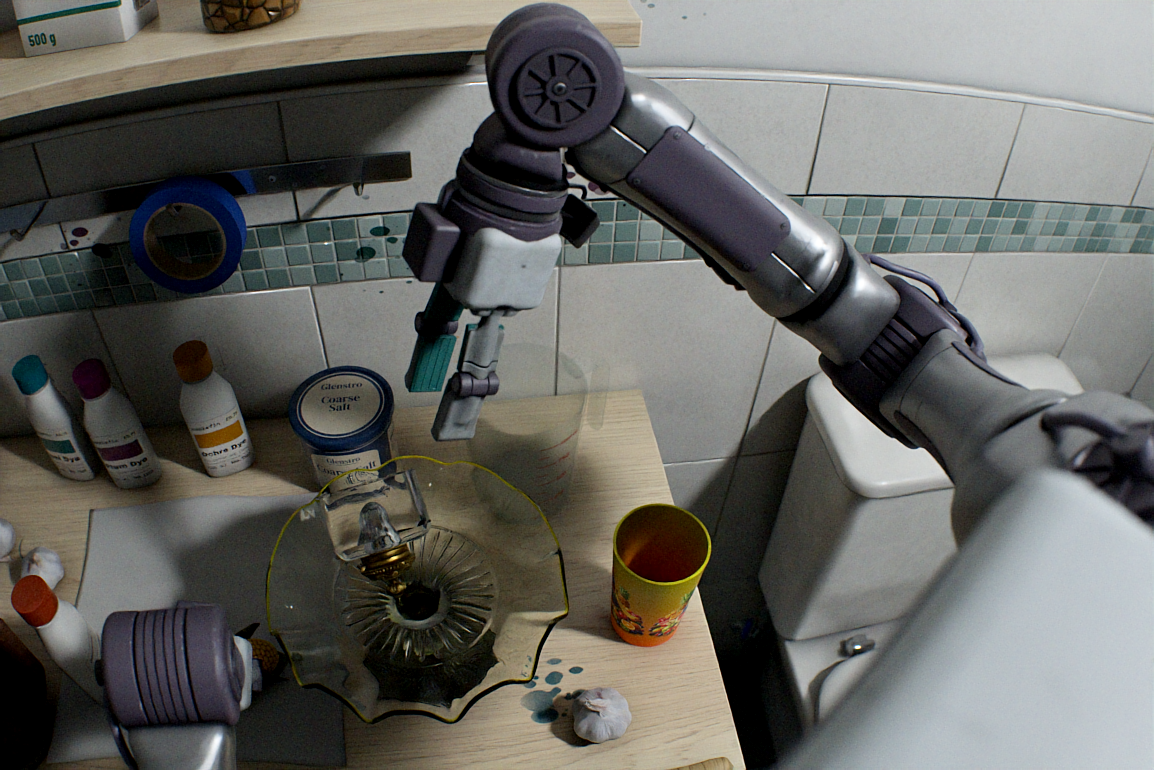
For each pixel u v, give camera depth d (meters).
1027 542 0.128
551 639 0.718
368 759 0.623
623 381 0.948
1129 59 0.713
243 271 0.761
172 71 0.448
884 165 0.780
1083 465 0.225
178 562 0.749
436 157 0.710
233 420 0.791
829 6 0.658
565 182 0.457
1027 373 0.980
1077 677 0.106
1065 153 0.791
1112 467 0.212
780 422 1.046
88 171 0.646
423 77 0.653
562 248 0.804
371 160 0.696
